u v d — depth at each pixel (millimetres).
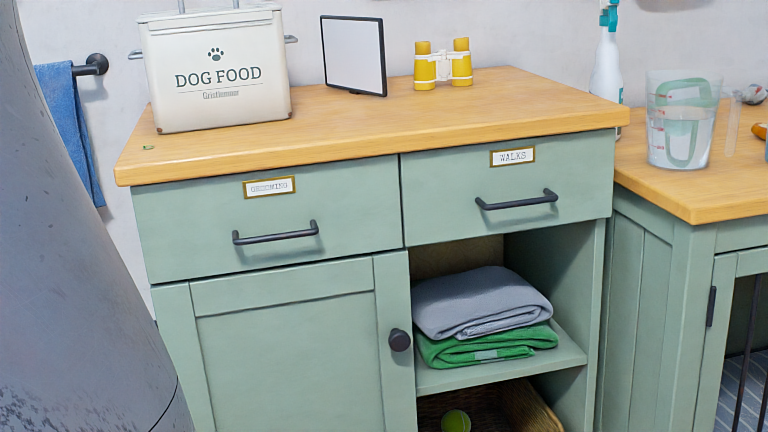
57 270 172
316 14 1336
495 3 1404
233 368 1051
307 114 1111
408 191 1009
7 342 151
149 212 937
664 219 1058
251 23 1018
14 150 183
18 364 149
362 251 1025
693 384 1080
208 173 920
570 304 1256
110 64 1285
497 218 1055
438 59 1236
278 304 1032
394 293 1060
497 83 1259
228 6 1108
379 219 1014
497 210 1050
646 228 1111
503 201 1048
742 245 1017
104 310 178
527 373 1197
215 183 944
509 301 1212
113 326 178
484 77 1325
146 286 1444
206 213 955
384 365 1099
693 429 1121
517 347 1215
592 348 1205
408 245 1038
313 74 1373
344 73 1259
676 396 1081
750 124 1349
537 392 1427
